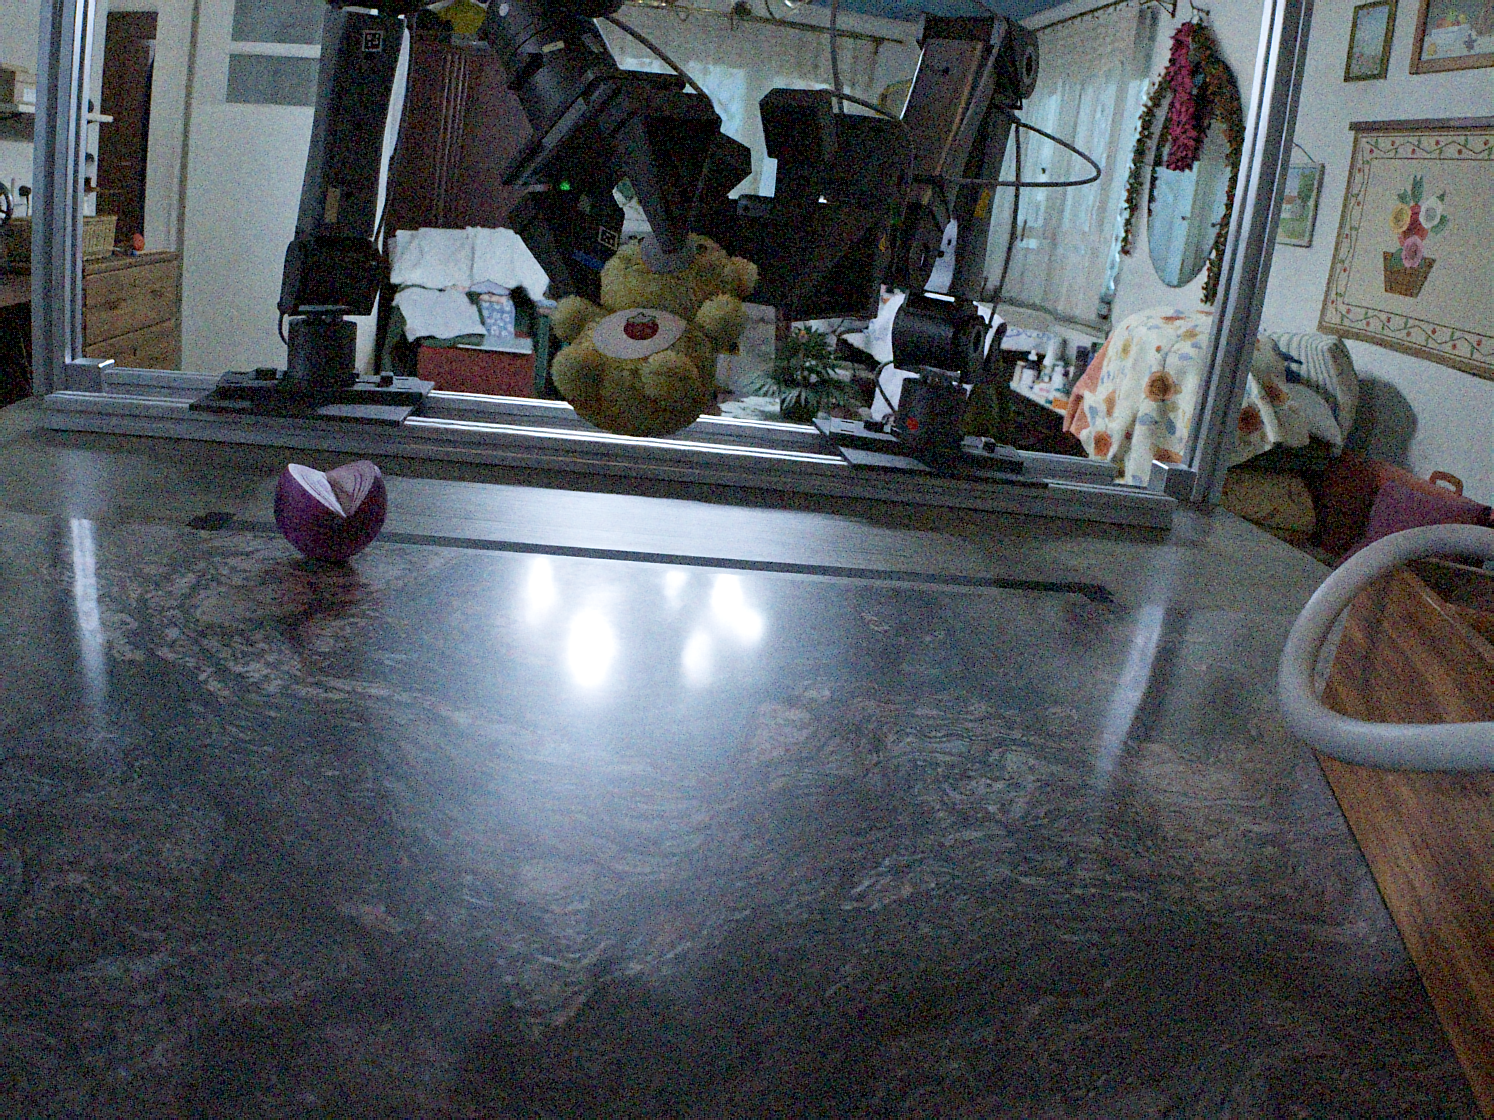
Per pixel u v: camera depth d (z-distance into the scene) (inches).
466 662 20.32
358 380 36.88
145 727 15.93
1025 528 36.07
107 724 15.77
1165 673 24.48
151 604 20.47
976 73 32.15
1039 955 13.73
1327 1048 11.99
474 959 12.29
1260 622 29.24
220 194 161.30
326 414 32.91
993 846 16.37
